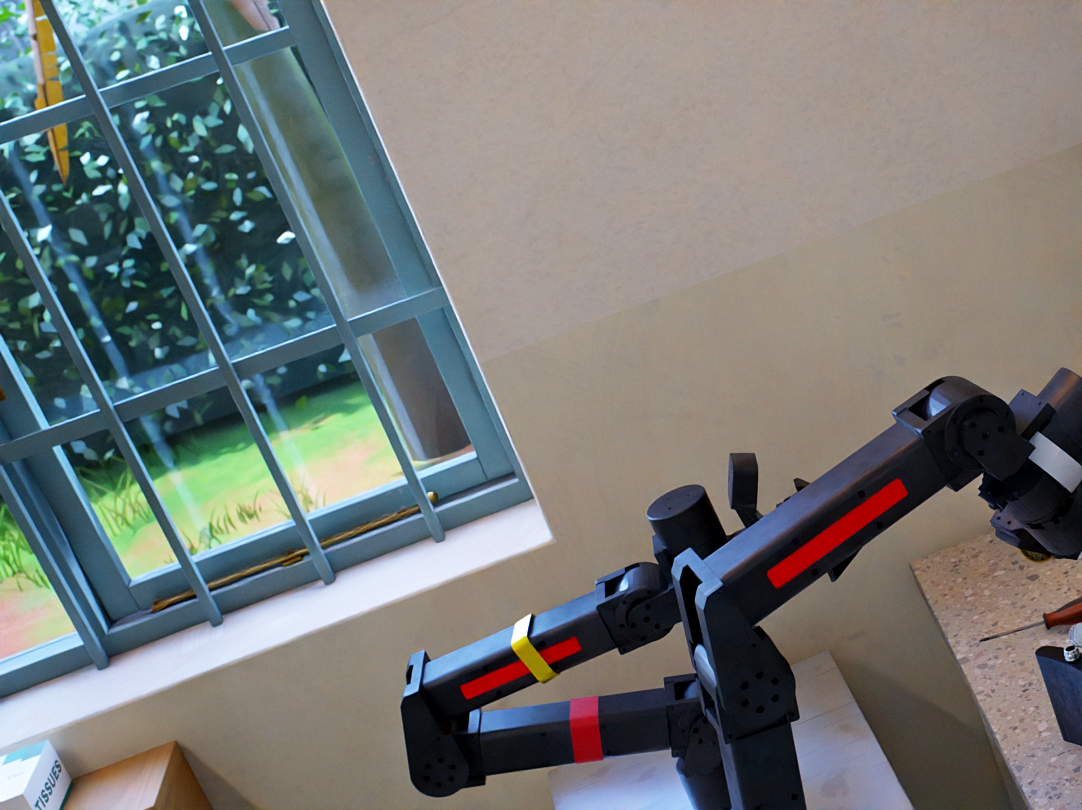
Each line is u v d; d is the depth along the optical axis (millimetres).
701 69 1885
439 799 2071
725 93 1898
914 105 1949
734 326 1979
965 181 1989
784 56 1901
